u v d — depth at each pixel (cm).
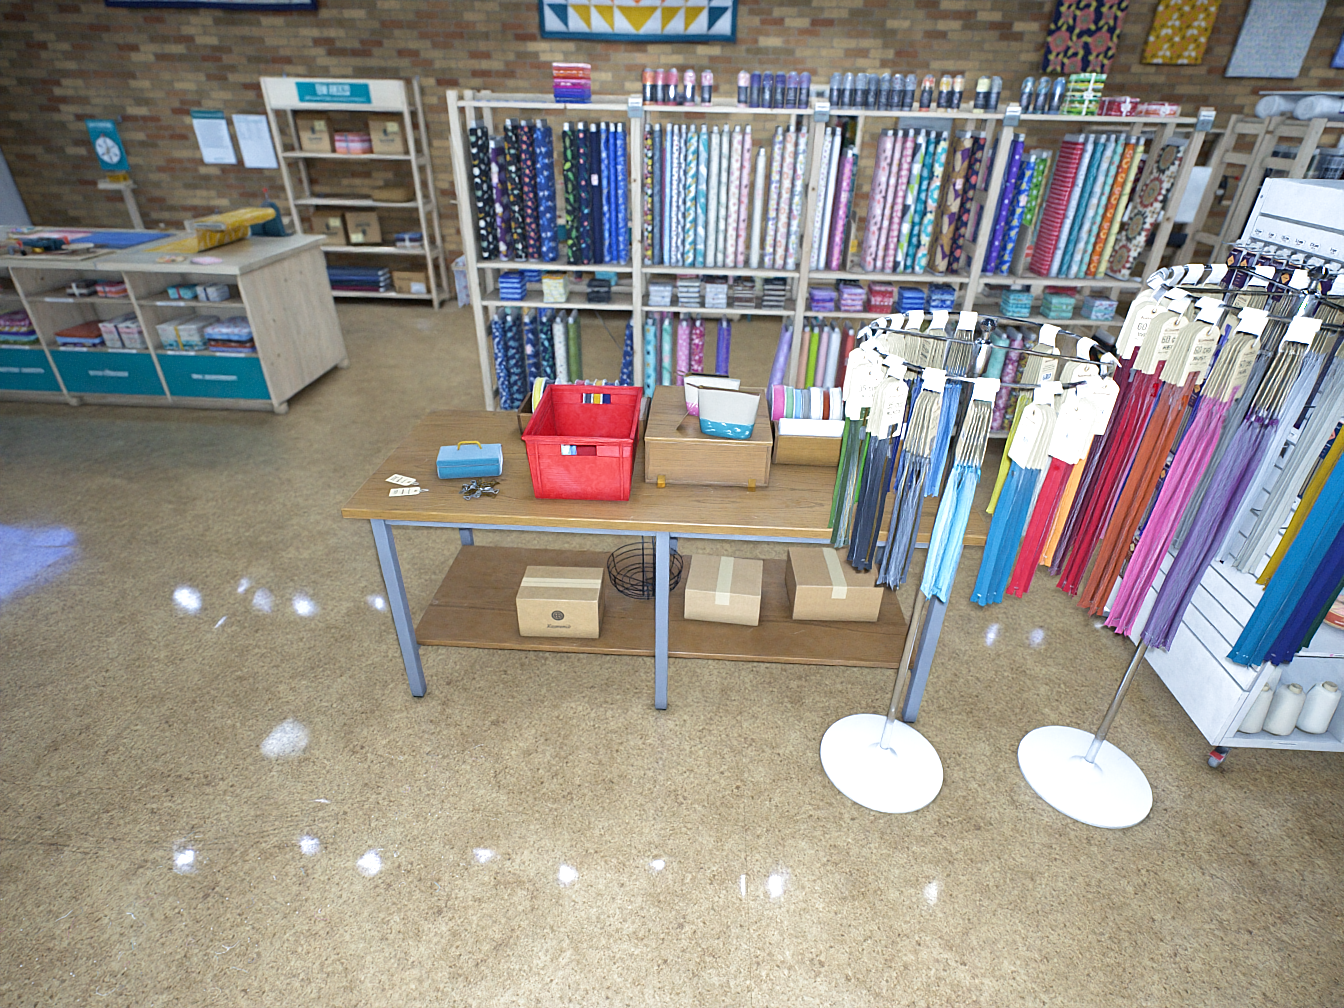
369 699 243.7
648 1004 164.0
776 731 234.9
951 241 362.3
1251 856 199.2
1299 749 219.5
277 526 337.5
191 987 165.2
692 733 233.5
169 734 228.9
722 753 226.7
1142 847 201.0
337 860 192.9
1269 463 182.0
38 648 262.2
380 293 671.2
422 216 630.1
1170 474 151.7
